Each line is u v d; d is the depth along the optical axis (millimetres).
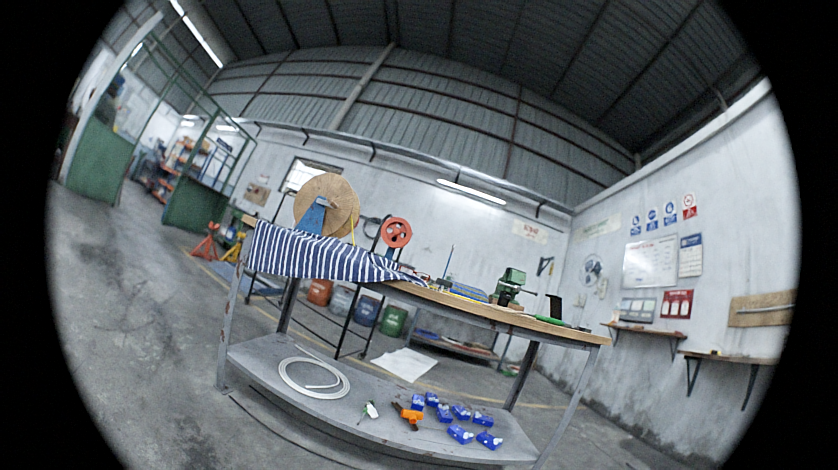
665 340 1109
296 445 587
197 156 4043
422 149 4231
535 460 590
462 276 3501
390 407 886
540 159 4196
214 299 1459
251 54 4992
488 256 3563
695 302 909
